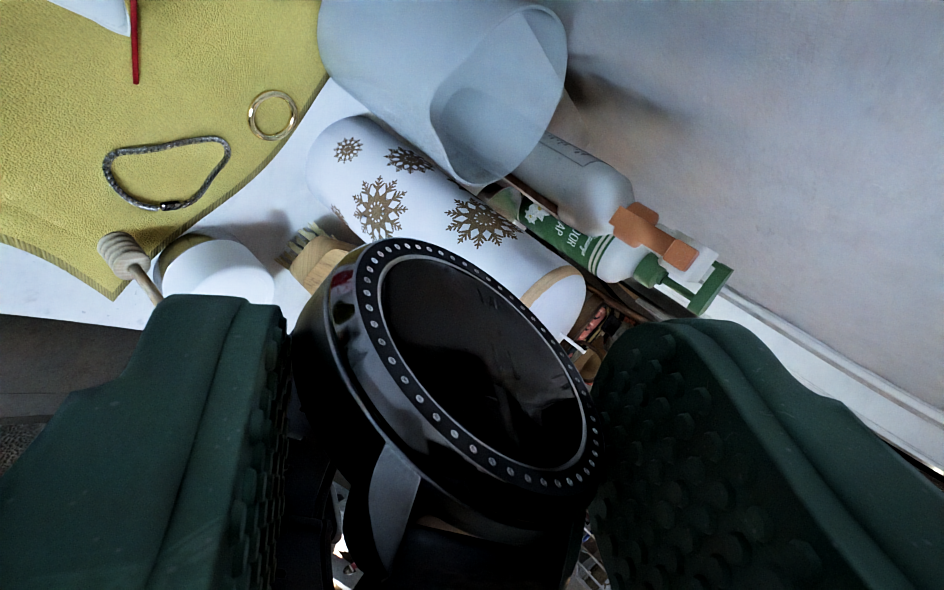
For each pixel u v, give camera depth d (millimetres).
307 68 375
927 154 352
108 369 1428
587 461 70
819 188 476
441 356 64
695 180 671
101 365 1408
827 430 54
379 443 55
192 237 382
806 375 1831
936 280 509
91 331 1336
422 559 54
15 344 1245
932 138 337
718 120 481
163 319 50
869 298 660
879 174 400
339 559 2358
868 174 408
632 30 437
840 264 614
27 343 1259
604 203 418
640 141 673
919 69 296
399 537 53
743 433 54
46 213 321
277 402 58
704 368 60
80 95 301
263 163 393
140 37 303
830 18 297
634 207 422
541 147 432
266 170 400
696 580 59
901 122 337
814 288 767
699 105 479
